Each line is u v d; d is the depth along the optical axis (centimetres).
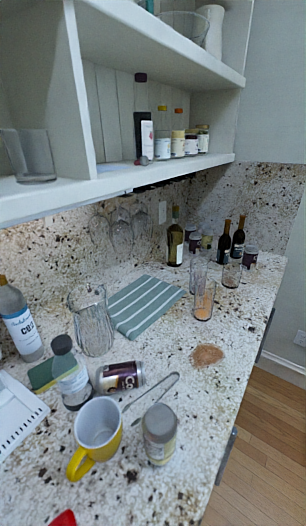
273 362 154.2
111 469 43.6
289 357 147.4
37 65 41.2
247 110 104.1
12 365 63.4
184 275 104.1
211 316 80.5
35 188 40.1
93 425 47.2
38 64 41.0
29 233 61.8
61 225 69.4
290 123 97.5
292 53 88.2
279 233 116.9
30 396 53.9
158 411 41.8
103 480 42.3
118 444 42.4
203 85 95.0
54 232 68.0
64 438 48.1
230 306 85.2
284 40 88.0
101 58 61.5
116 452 44.2
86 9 37.6
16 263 61.0
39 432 49.1
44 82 42.0
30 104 46.6
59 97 41.5
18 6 36.7
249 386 151.1
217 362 64.2
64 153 47.1
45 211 38.5
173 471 43.4
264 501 103.7
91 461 41.9
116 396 55.9
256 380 154.8
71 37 35.7
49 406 53.8
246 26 89.5
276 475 111.6
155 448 39.5
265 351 155.7
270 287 95.8
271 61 92.6
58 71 39.1
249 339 71.4
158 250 123.9
